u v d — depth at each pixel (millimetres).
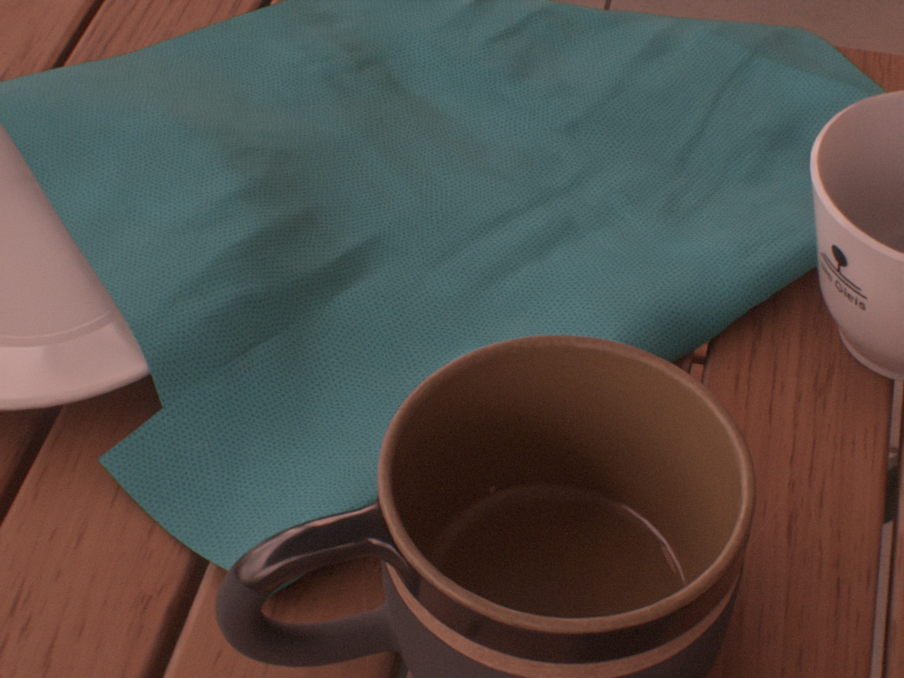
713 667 476
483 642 424
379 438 521
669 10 1922
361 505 495
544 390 488
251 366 538
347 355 551
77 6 682
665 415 479
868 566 500
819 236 524
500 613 414
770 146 624
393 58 656
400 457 459
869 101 539
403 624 451
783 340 561
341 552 432
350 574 497
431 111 637
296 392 539
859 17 1916
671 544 495
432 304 567
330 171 610
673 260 570
